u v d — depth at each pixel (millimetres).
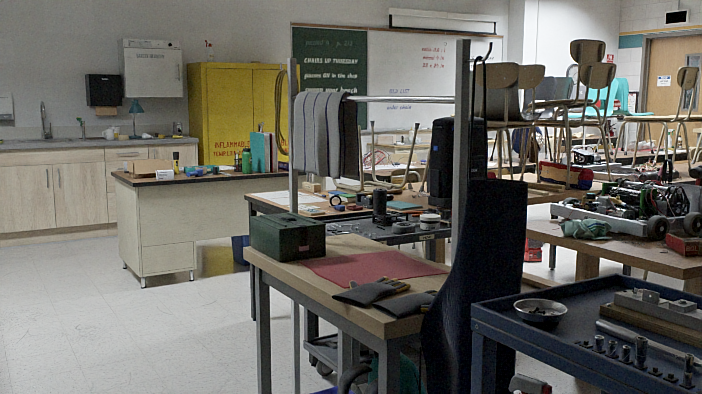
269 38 7226
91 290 4470
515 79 3939
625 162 6236
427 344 1598
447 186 3419
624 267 4382
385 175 4808
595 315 1406
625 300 1396
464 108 1537
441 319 1572
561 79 5992
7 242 5687
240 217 4787
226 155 6663
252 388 2981
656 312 1334
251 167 4824
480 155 3488
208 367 3210
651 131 9519
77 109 6313
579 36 9311
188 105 6842
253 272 3814
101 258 5340
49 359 3310
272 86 6822
